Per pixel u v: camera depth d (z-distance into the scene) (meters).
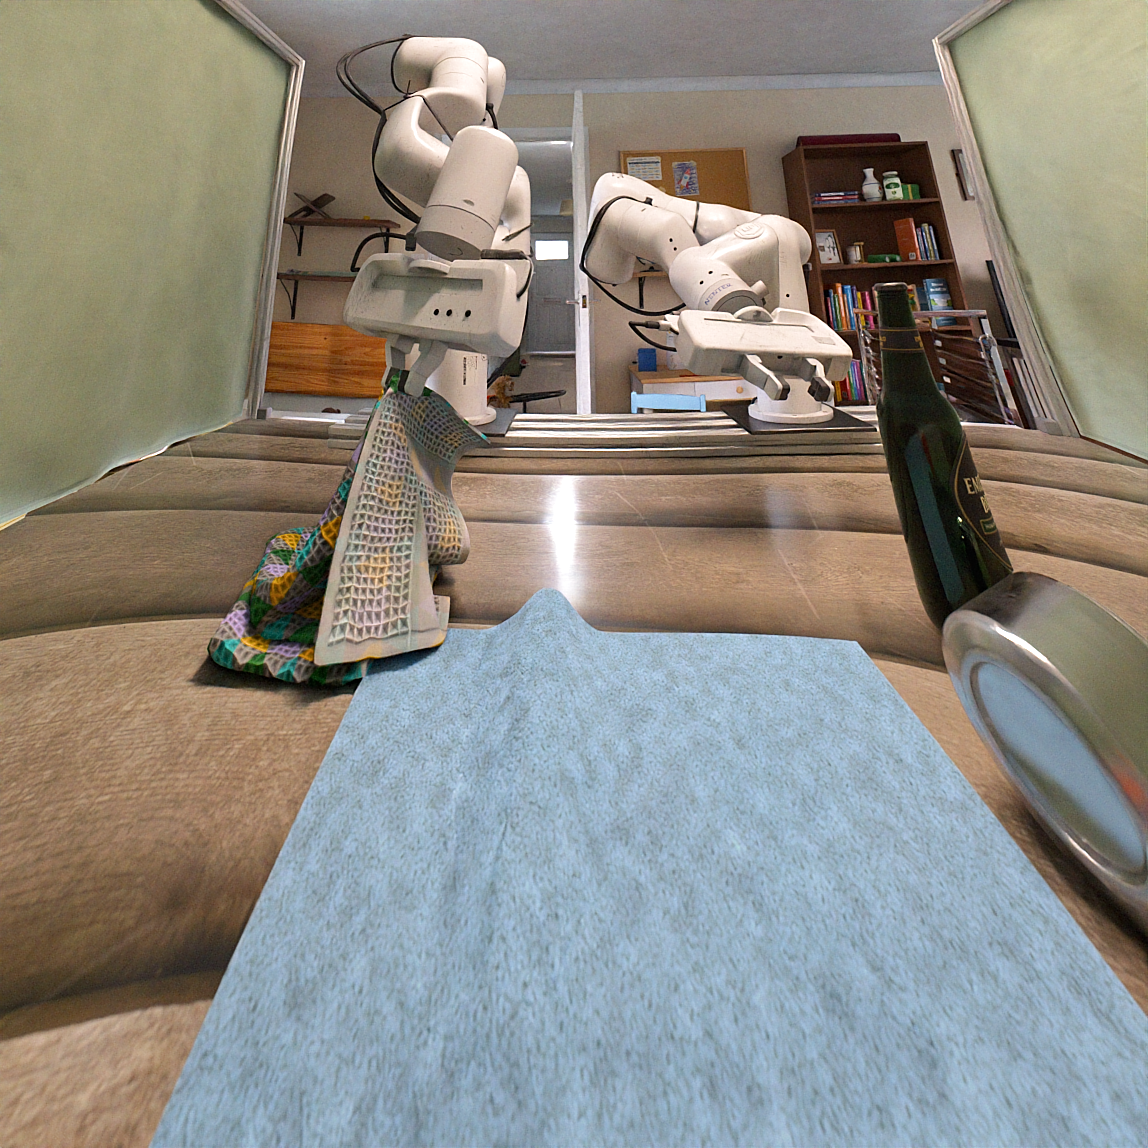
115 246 0.671
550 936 0.212
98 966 0.233
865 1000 0.216
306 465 0.681
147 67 0.749
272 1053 0.205
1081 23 0.780
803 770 0.272
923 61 3.366
